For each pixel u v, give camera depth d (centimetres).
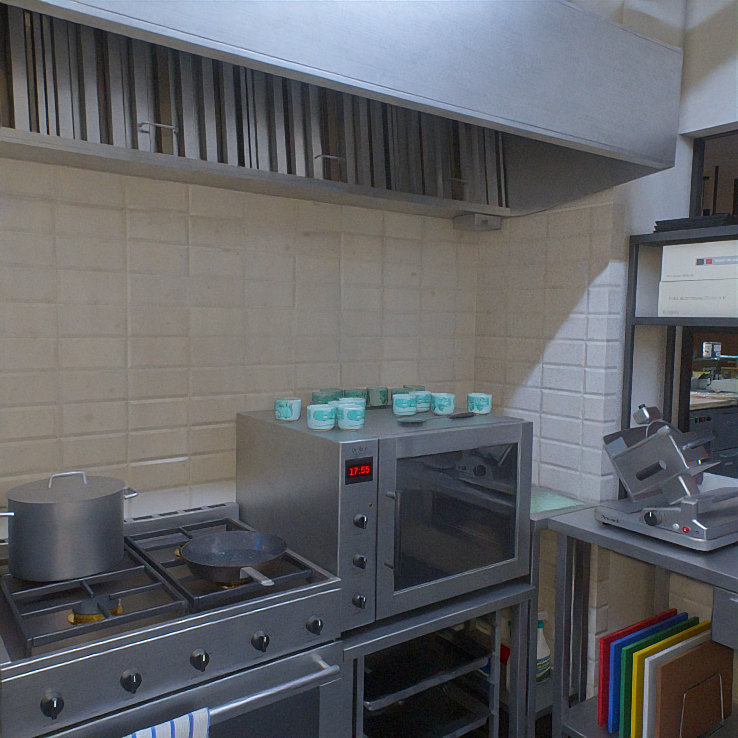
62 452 206.2
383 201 250.2
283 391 248.9
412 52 160.2
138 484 220.2
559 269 266.0
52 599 172.9
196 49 132.7
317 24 145.0
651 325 266.2
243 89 215.4
